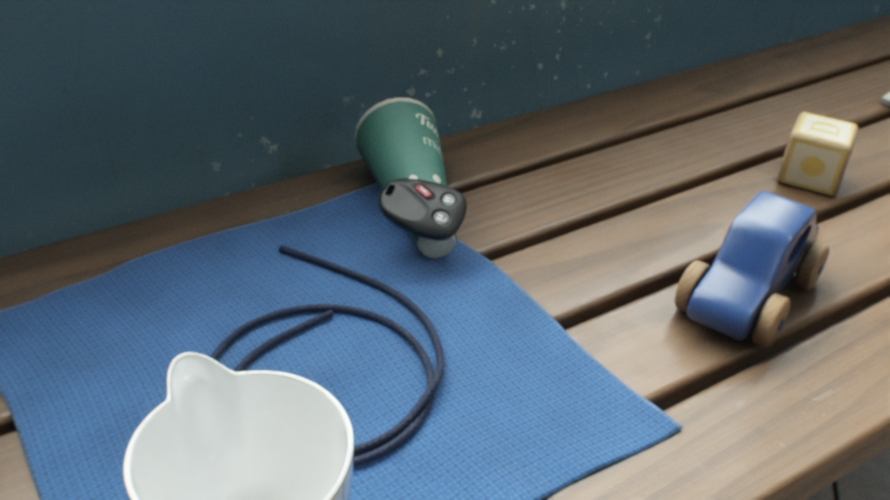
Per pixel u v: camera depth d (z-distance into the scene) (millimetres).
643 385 510
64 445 458
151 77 643
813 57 906
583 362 523
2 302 549
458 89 805
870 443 491
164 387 495
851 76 872
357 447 457
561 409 492
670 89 832
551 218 648
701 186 693
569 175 698
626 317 559
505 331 543
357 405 489
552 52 845
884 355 539
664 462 464
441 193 589
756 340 531
